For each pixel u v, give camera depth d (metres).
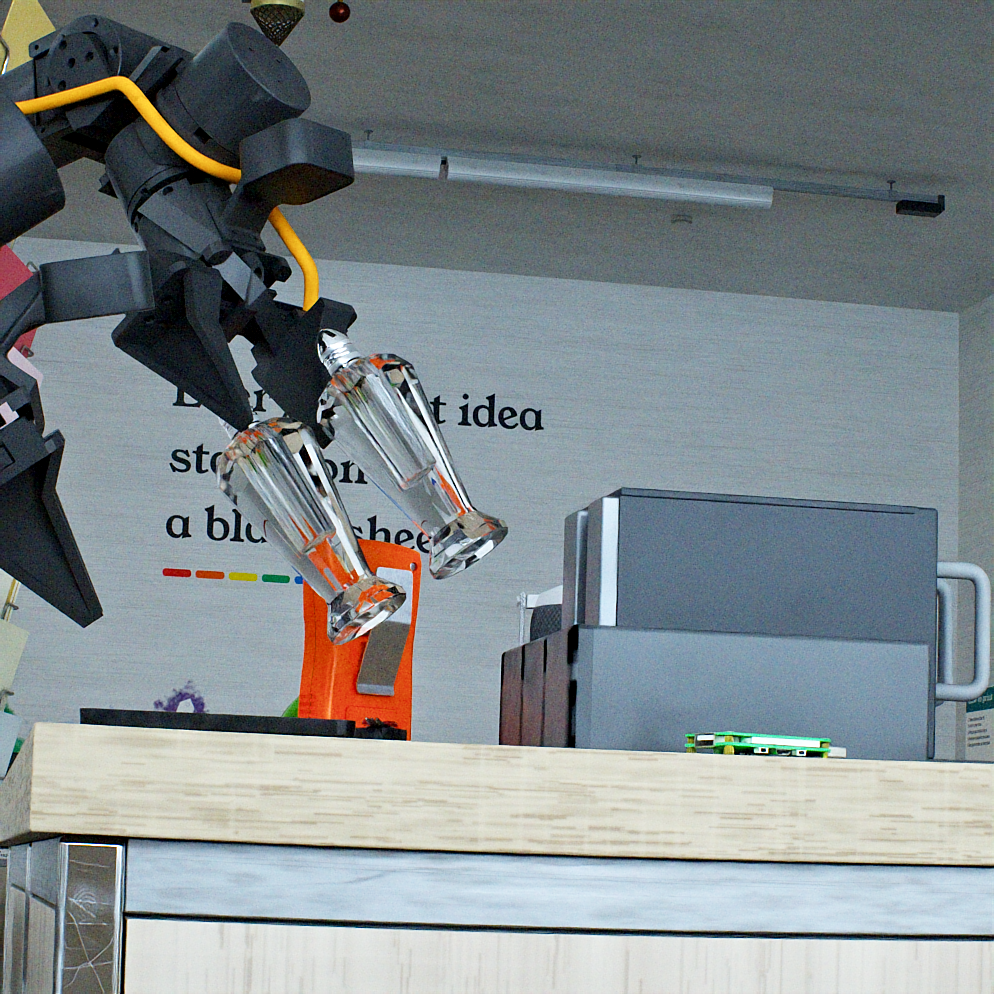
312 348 1.344
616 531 1.129
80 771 0.929
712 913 0.984
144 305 1.076
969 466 14.443
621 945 0.975
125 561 13.568
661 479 14.234
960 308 14.626
